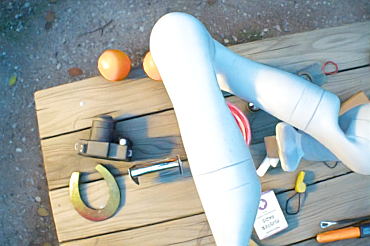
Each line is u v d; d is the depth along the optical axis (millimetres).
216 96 486
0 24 1749
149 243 792
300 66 871
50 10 1754
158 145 835
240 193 468
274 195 794
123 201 811
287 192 813
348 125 520
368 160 440
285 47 881
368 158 439
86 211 798
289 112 480
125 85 863
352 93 858
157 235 796
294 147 615
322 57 876
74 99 857
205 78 485
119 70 802
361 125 457
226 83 549
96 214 798
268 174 821
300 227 797
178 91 493
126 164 827
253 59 875
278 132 620
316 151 574
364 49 881
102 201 811
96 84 864
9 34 1730
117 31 1729
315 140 569
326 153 547
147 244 792
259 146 834
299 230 796
